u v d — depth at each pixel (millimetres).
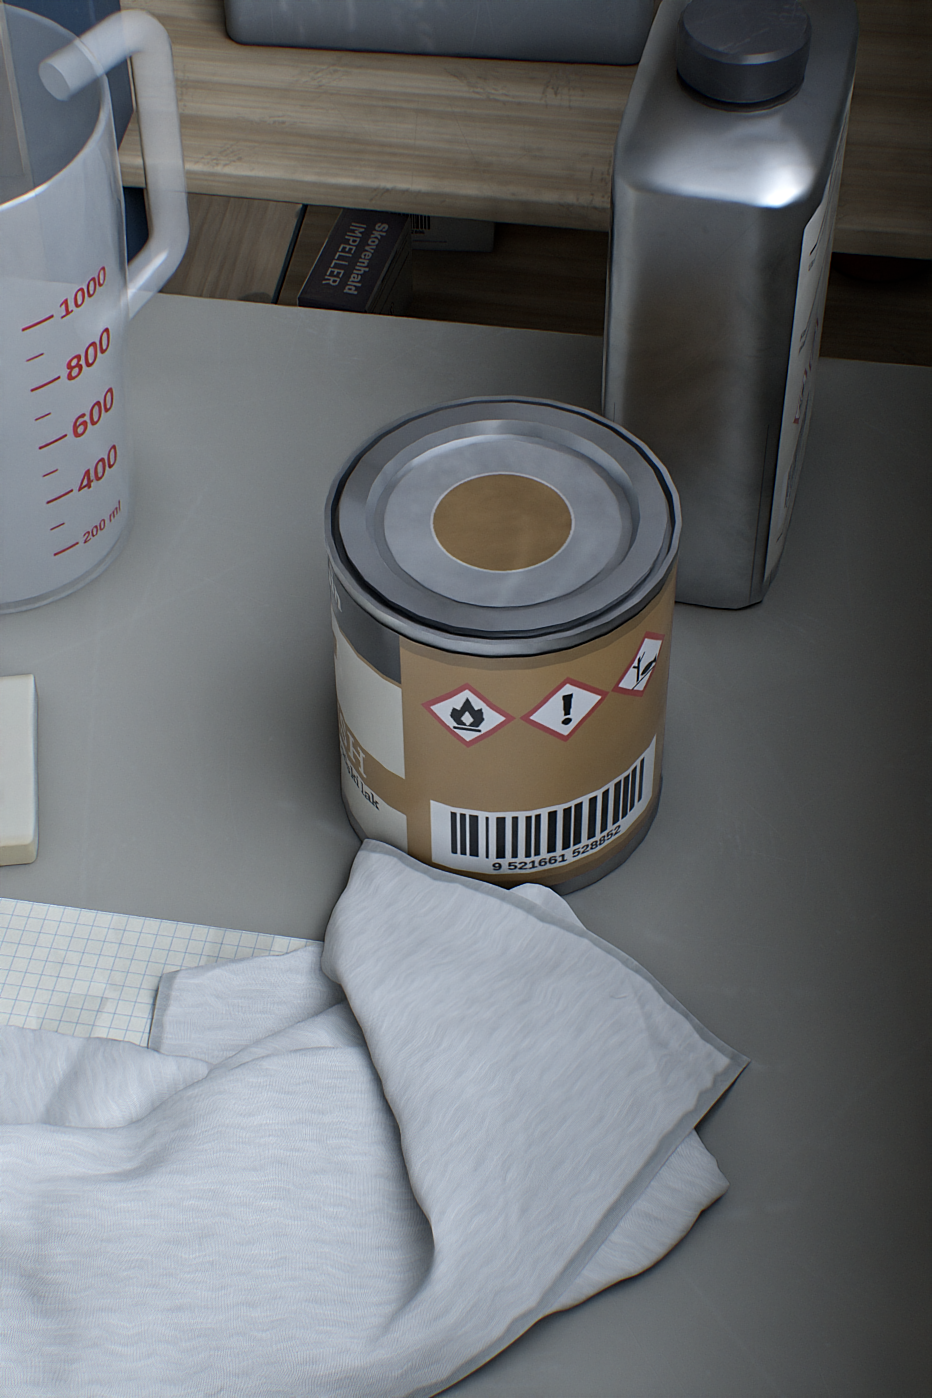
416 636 727
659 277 791
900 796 835
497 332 986
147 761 848
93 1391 693
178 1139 723
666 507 760
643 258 787
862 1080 764
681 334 805
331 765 846
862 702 861
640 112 789
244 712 862
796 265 783
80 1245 703
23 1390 698
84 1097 749
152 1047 772
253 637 884
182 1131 725
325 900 810
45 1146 724
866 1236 731
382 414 957
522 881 799
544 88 1070
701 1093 744
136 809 835
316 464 940
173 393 966
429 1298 686
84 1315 701
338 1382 687
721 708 860
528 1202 712
